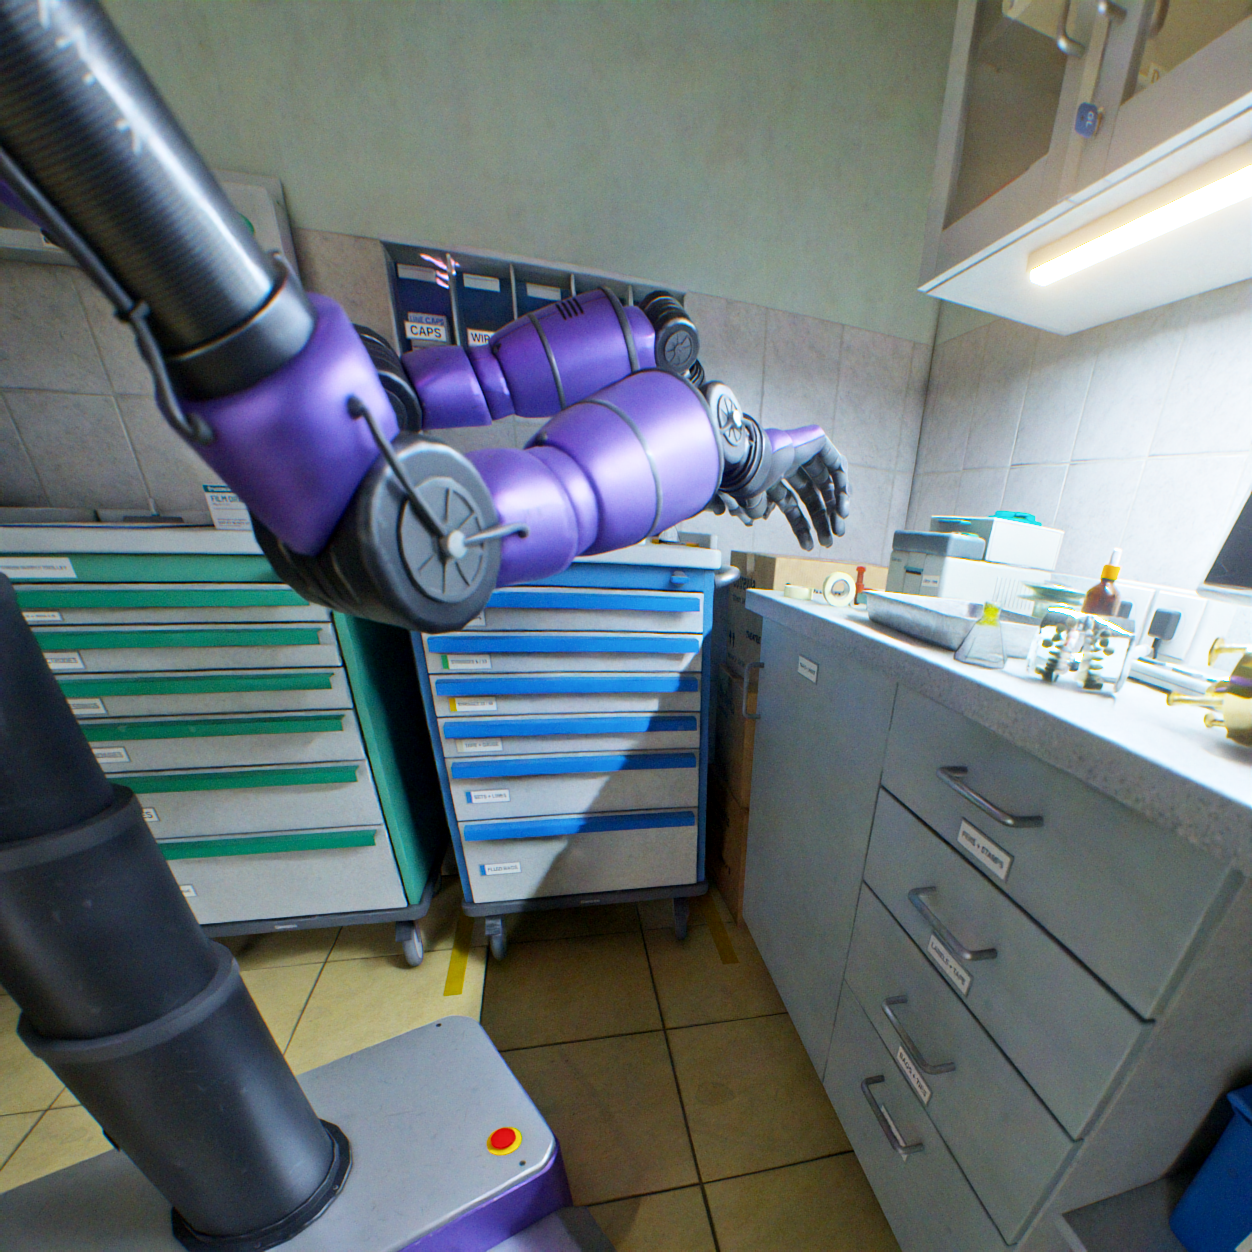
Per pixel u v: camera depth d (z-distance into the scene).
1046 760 0.474
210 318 0.233
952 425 1.427
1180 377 0.875
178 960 0.505
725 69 1.060
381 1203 0.711
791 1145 1.182
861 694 0.851
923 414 1.539
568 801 1.357
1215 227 0.654
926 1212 0.823
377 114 0.968
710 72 1.057
